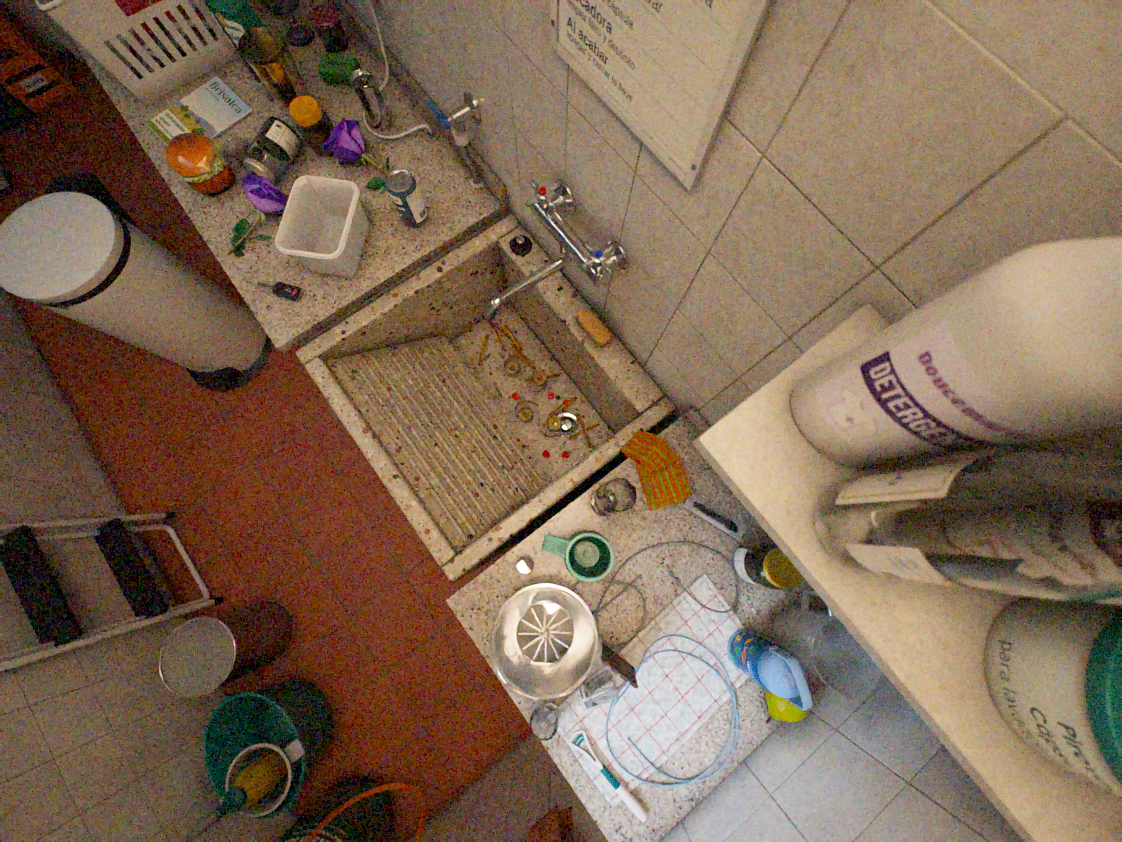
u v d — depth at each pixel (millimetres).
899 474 297
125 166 2069
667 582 850
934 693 340
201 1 984
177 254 1973
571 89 583
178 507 1729
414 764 1553
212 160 960
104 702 1232
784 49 340
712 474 898
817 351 401
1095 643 279
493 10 617
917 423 272
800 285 470
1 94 1996
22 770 999
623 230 693
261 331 1848
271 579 1678
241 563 1688
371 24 1051
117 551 1452
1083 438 334
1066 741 288
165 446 1781
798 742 739
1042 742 309
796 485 374
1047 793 326
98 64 1094
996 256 309
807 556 361
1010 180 278
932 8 259
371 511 1743
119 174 2059
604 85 520
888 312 404
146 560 1655
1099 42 218
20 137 2093
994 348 209
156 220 2009
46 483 1503
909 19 270
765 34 344
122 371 1847
